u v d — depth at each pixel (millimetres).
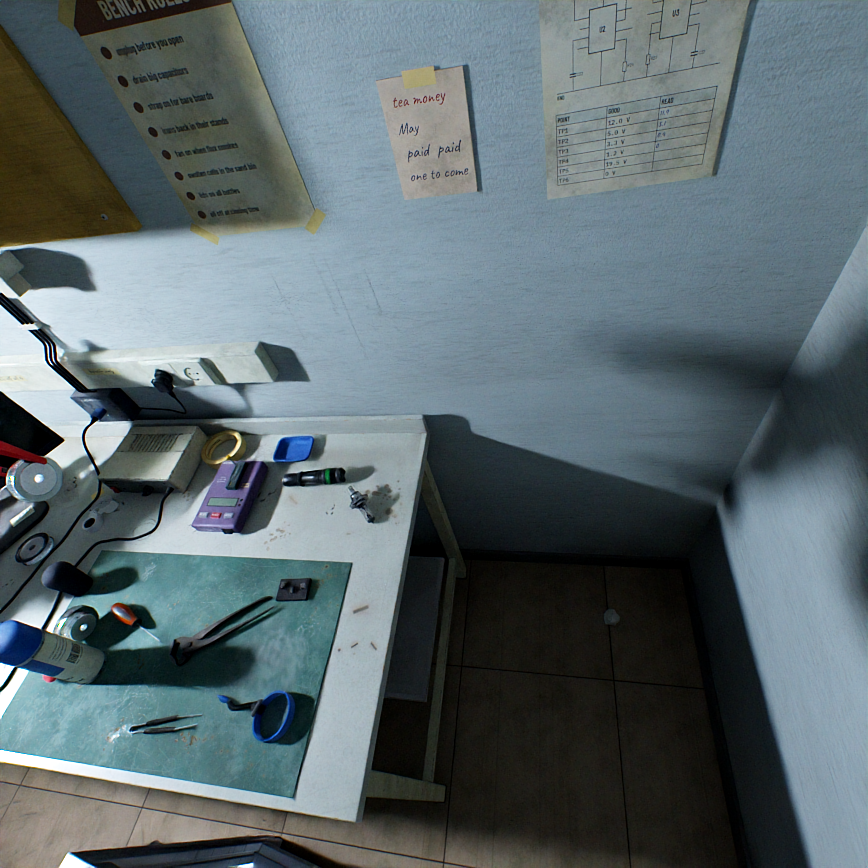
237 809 1333
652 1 490
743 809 1090
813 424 778
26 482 713
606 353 874
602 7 499
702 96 549
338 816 658
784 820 898
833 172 597
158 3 542
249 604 868
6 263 819
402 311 853
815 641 783
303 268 805
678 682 1344
